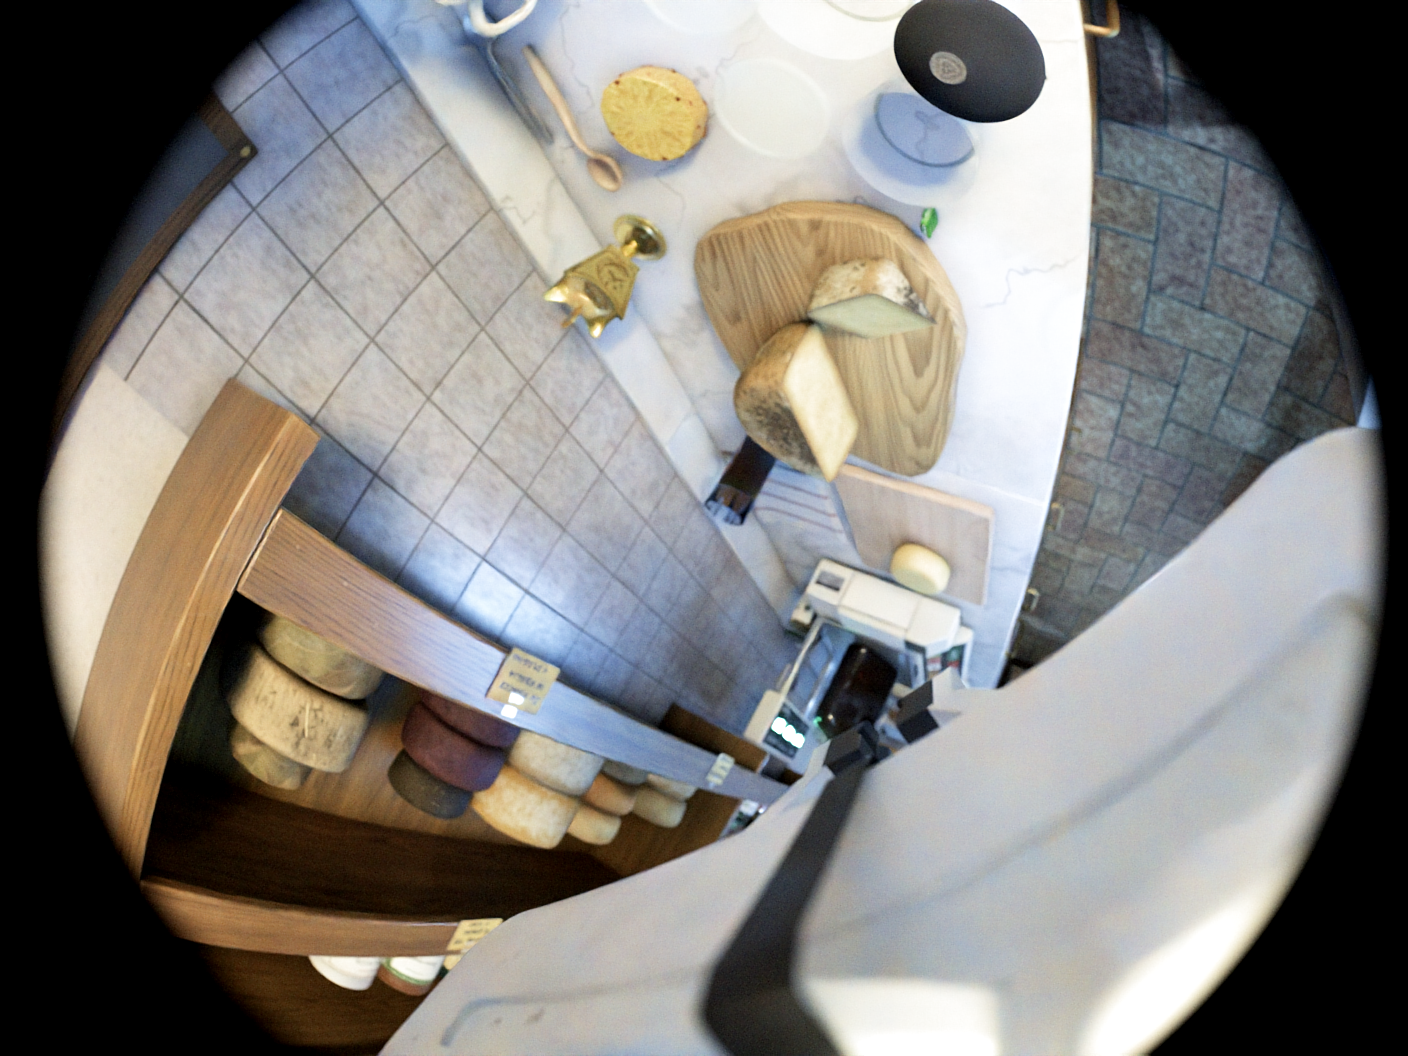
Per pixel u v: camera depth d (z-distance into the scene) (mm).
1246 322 987
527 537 820
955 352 555
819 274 561
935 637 1156
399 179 485
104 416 307
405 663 419
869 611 1229
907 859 60
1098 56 710
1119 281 1190
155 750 238
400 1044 70
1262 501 58
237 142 310
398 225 509
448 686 462
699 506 1156
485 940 112
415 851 696
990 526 824
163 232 288
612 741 694
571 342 773
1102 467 1826
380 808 697
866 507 982
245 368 425
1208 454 1430
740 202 558
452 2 286
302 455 307
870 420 742
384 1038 522
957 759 73
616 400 882
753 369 628
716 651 1403
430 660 439
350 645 372
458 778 574
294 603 326
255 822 461
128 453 341
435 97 457
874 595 1241
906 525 962
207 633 271
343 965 441
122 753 232
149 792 232
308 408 500
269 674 384
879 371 648
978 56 214
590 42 423
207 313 370
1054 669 74
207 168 297
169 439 379
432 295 578
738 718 1647
